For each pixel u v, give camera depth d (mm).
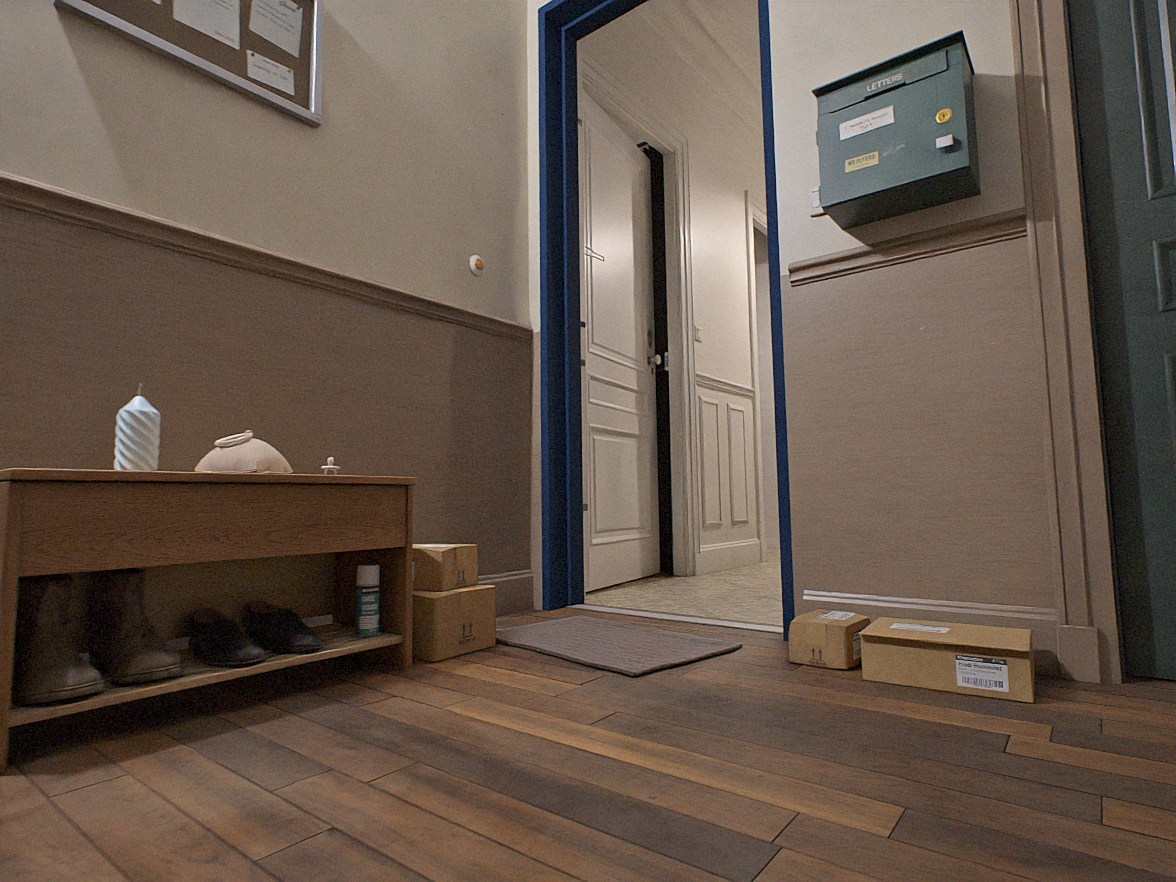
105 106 1406
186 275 1511
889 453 1627
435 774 928
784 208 1840
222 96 1603
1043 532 1422
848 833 750
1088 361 1387
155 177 1474
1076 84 1486
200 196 1547
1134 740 1019
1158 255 1375
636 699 1262
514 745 1034
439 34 2181
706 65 3740
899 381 1624
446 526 2064
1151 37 1415
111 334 1387
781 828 764
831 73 1781
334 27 1865
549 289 2406
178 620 1414
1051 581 1408
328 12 1853
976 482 1507
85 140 1373
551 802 837
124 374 1401
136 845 746
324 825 785
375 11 1982
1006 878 658
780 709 1192
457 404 2134
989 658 1246
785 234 1833
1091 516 1368
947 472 1545
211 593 1470
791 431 1787
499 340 2308
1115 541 1393
